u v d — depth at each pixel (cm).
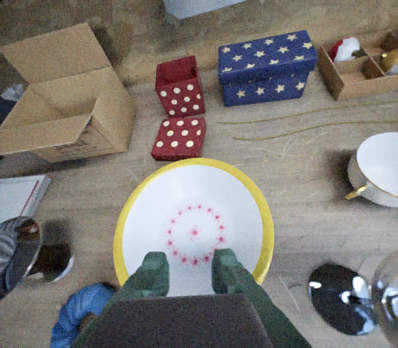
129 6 37.6
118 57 46.3
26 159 45.5
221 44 43.6
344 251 23.6
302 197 27.9
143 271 12.2
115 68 48.8
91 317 25.7
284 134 33.7
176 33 41.7
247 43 36.0
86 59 36.3
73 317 24.0
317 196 27.6
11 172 44.2
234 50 35.7
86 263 29.6
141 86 51.1
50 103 44.2
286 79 34.0
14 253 22.5
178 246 27.5
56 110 45.5
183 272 25.6
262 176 30.9
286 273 23.7
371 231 24.1
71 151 39.0
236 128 37.0
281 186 29.4
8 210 36.5
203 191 30.3
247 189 25.5
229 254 13.0
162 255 13.1
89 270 28.9
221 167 27.8
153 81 51.2
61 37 33.6
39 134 29.5
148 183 29.1
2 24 40.2
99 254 29.9
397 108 32.1
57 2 37.2
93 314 25.8
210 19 39.4
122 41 43.2
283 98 37.7
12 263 22.1
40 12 38.6
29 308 28.0
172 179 29.9
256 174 31.3
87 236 31.9
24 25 40.6
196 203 30.3
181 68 39.8
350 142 30.7
